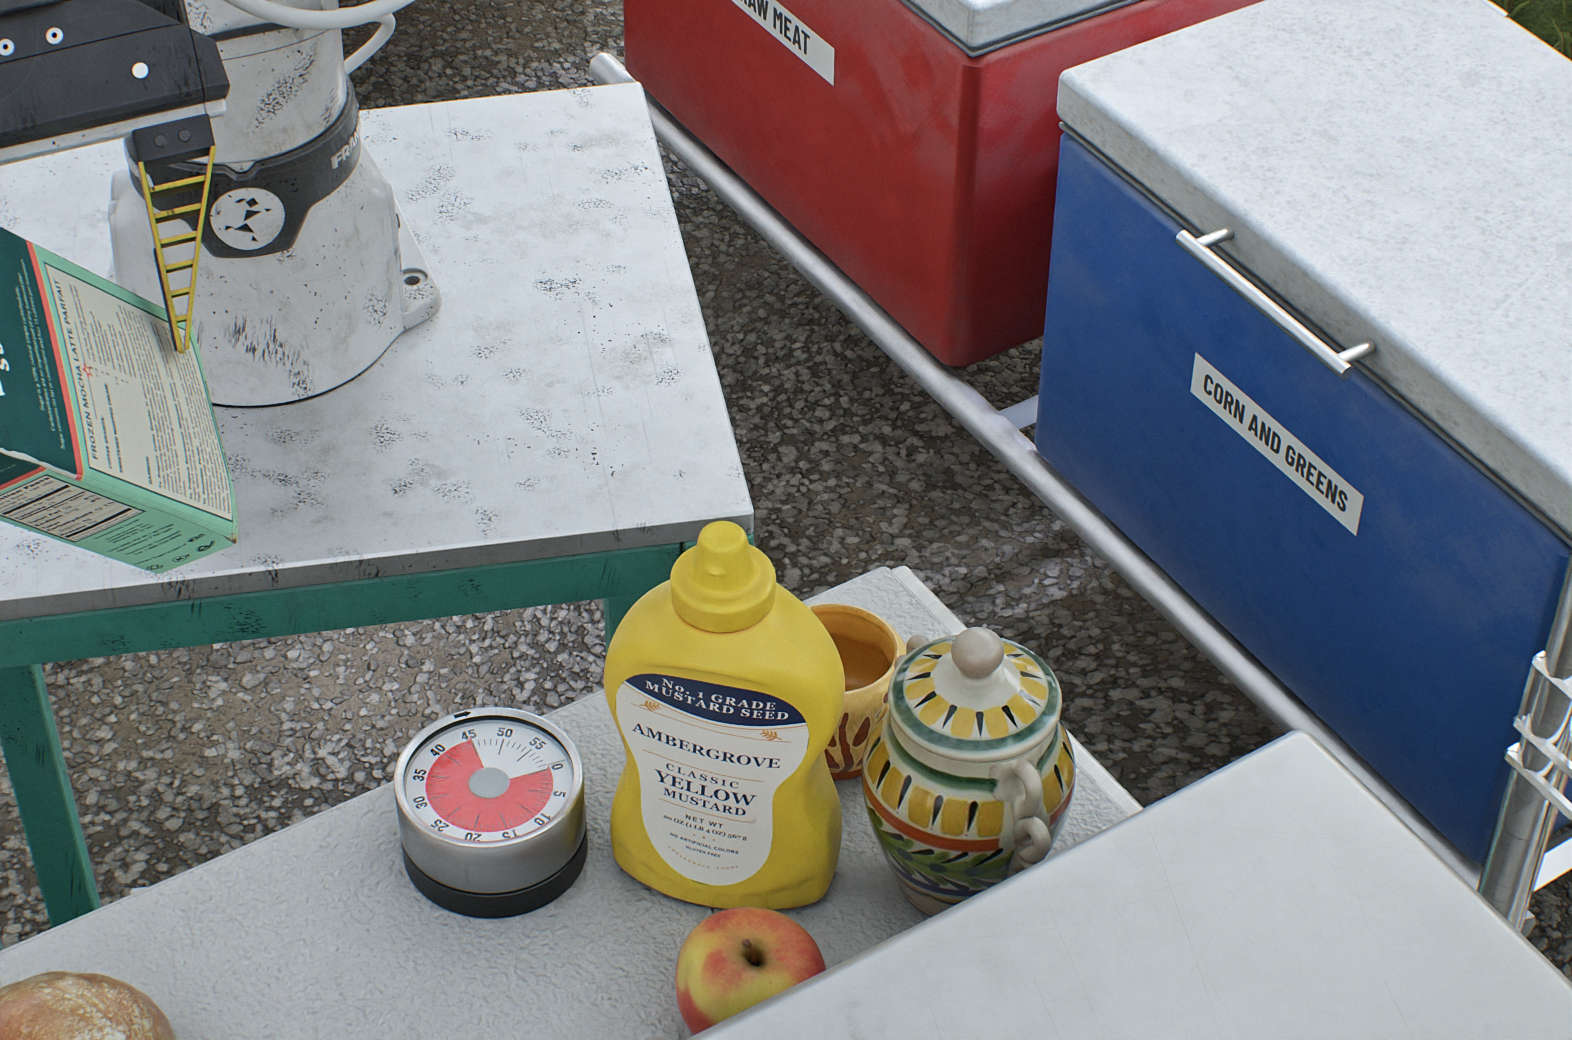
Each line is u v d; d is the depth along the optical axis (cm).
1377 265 202.0
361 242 141.4
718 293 295.8
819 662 109.6
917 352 257.5
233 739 246.6
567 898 118.0
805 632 109.6
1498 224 206.3
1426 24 227.3
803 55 255.3
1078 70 220.6
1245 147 213.0
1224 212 208.1
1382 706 213.3
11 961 114.5
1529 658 195.3
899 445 277.8
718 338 290.1
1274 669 224.7
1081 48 237.7
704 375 144.2
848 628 124.9
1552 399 190.9
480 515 136.0
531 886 116.5
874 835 121.0
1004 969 100.7
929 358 256.7
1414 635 206.4
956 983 100.2
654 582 138.7
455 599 136.9
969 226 243.4
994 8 229.0
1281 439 212.3
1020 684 111.0
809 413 281.3
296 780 243.1
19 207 154.9
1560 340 195.9
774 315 293.1
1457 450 194.7
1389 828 105.9
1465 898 103.2
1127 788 243.9
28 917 230.5
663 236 153.2
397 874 118.8
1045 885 103.7
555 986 114.5
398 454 139.3
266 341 140.3
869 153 251.6
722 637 107.7
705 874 116.0
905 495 272.3
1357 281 200.5
